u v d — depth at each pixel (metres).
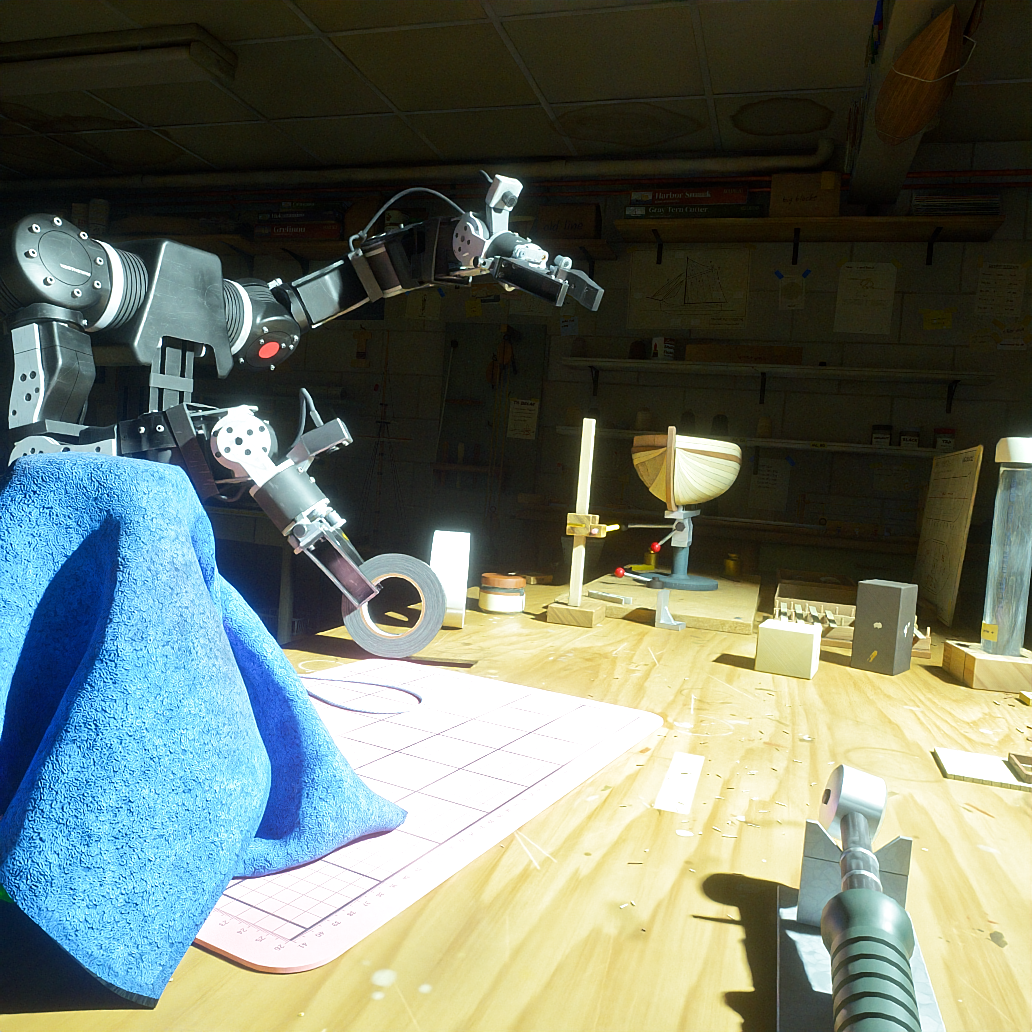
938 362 3.296
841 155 3.385
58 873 0.283
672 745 0.638
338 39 2.837
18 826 0.284
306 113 3.471
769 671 0.920
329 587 3.598
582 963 0.341
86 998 0.295
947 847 0.485
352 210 3.779
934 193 3.288
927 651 1.085
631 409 3.655
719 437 3.387
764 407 3.492
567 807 0.502
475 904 0.381
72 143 4.025
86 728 0.297
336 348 4.068
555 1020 0.303
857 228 3.200
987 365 3.246
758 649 0.925
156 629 0.320
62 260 0.893
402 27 2.722
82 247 0.918
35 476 0.330
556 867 0.423
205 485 0.834
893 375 3.193
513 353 3.693
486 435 3.816
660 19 2.562
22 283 0.866
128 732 0.303
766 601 1.537
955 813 0.541
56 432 0.869
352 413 4.049
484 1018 0.302
